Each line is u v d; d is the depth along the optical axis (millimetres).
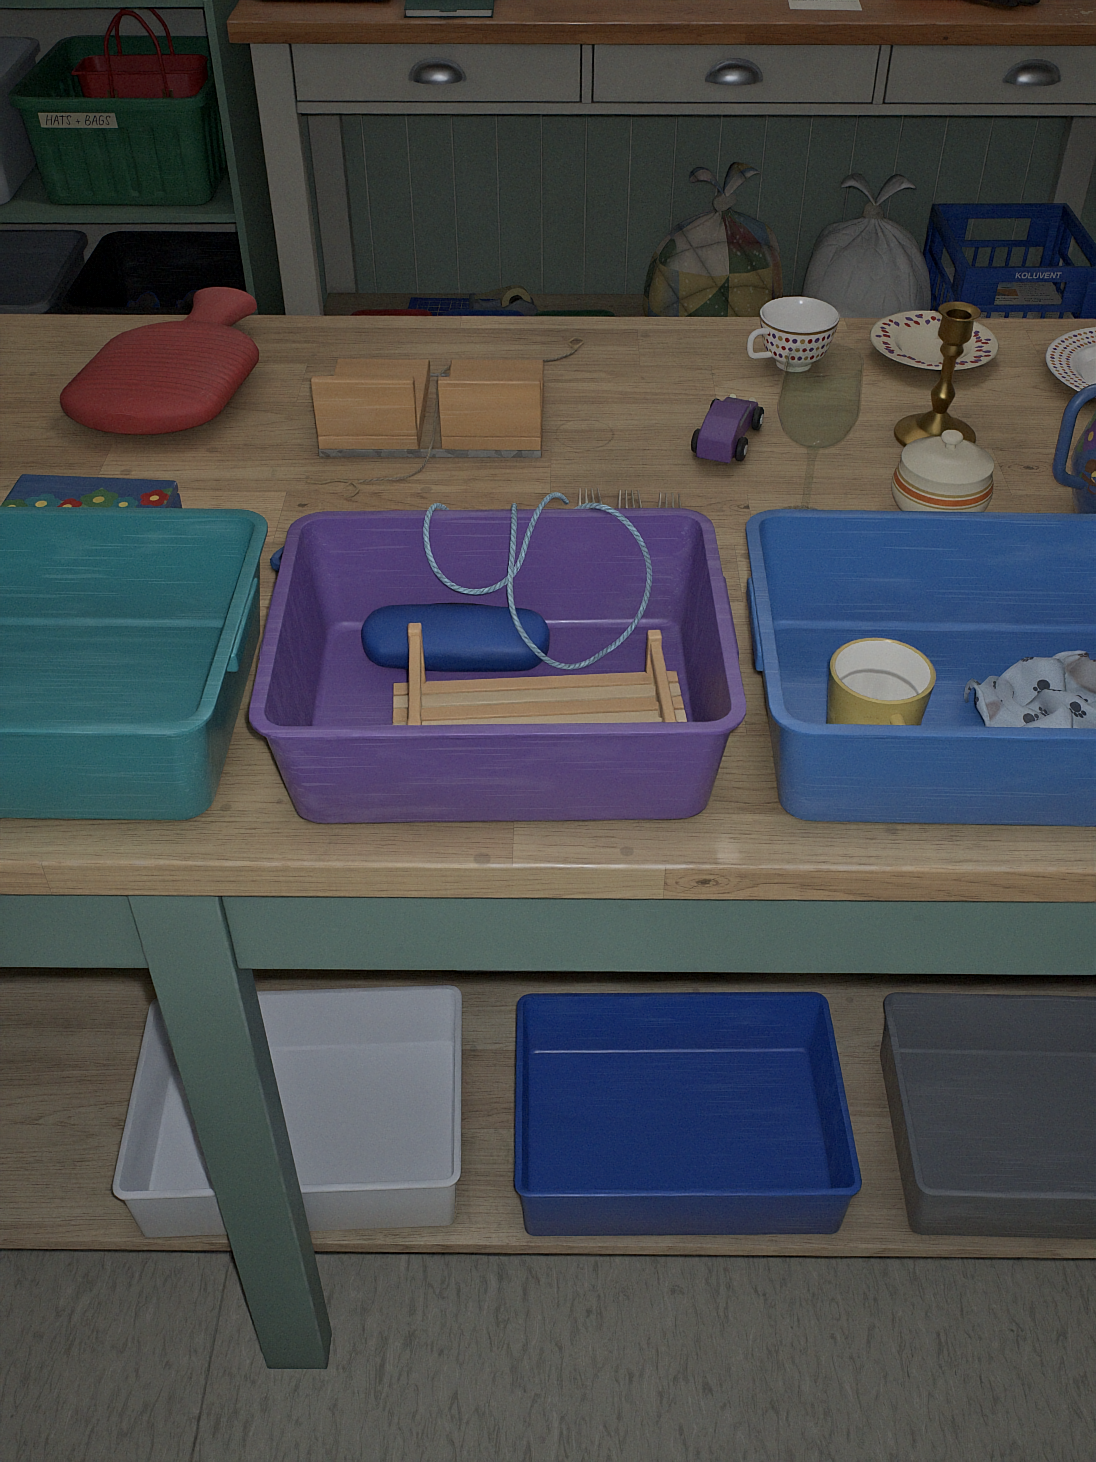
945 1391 1614
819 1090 1649
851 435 1510
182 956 1141
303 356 1643
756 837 1071
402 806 1063
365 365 1581
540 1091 1671
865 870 1050
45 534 1212
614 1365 1636
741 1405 1602
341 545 1211
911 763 1025
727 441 1439
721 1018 1679
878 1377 1625
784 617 1255
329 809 1064
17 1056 1713
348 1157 1607
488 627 1192
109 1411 1597
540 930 1128
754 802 1099
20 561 1228
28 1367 1634
